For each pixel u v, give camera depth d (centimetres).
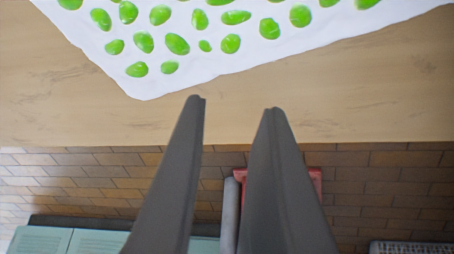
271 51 14.7
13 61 25.6
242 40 14.3
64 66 25.1
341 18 13.1
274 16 13.2
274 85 23.1
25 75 26.5
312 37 13.8
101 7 14.2
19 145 34.2
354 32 13.3
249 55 14.9
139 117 27.9
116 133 30.1
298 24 13.2
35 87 27.4
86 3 14.2
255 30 13.8
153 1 13.7
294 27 13.5
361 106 23.2
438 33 18.6
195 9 13.6
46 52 24.4
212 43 14.7
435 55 19.6
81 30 15.6
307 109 24.2
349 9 12.6
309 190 5.3
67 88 26.8
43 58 24.9
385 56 20.2
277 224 5.1
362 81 21.7
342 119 24.4
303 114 24.7
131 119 28.3
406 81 21.2
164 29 14.5
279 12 13.1
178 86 17.0
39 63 25.3
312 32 13.6
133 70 16.4
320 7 12.7
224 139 28.2
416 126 23.7
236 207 182.7
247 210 6.7
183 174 5.3
